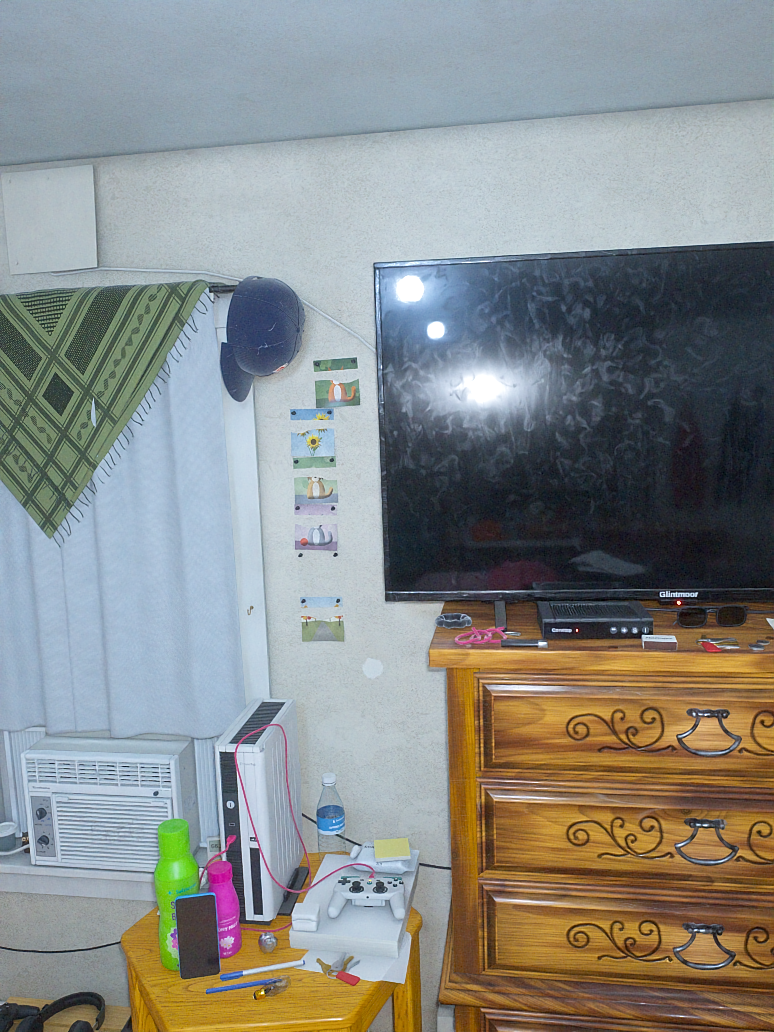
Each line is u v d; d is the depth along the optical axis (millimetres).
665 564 1549
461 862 1505
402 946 1594
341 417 1878
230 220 1854
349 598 1936
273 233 1843
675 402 1506
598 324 1502
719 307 1475
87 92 1487
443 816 1977
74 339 1832
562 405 1529
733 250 1459
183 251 1881
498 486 1563
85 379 1842
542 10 1218
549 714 1418
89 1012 2054
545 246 1756
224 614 1905
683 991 1470
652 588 1558
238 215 1849
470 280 1517
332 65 1400
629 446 1526
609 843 1434
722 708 1370
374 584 1922
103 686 1988
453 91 1545
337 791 2010
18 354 1855
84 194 1885
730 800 1397
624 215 1723
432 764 1962
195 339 1816
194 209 1863
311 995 1471
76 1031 1891
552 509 1558
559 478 1549
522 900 1478
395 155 1778
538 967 1491
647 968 1455
